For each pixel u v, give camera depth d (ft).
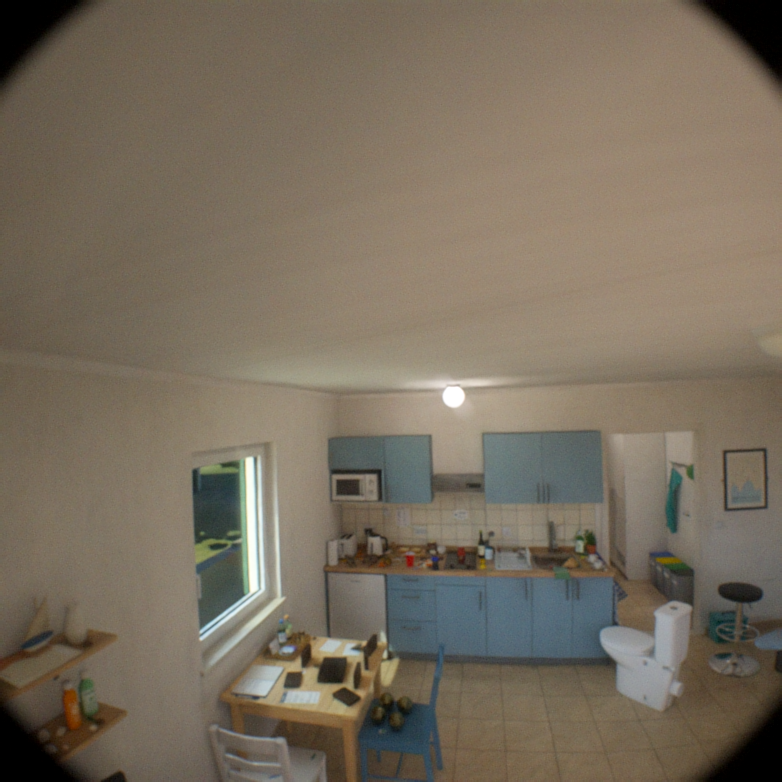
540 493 13.051
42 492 4.533
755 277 2.597
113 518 5.556
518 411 14.307
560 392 14.077
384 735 7.581
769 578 12.419
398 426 15.065
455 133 1.236
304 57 0.923
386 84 1.027
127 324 3.444
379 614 12.874
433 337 4.570
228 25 0.811
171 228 1.773
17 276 2.144
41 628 4.043
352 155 1.335
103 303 2.800
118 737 5.063
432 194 1.602
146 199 1.514
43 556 4.457
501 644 12.225
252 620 9.112
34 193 1.367
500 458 13.332
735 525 12.766
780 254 2.158
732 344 5.592
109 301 2.765
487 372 8.643
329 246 2.066
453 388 11.413
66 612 4.657
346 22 0.831
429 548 14.271
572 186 1.546
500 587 12.323
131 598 5.725
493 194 1.610
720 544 12.829
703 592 12.810
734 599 10.465
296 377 8.377
